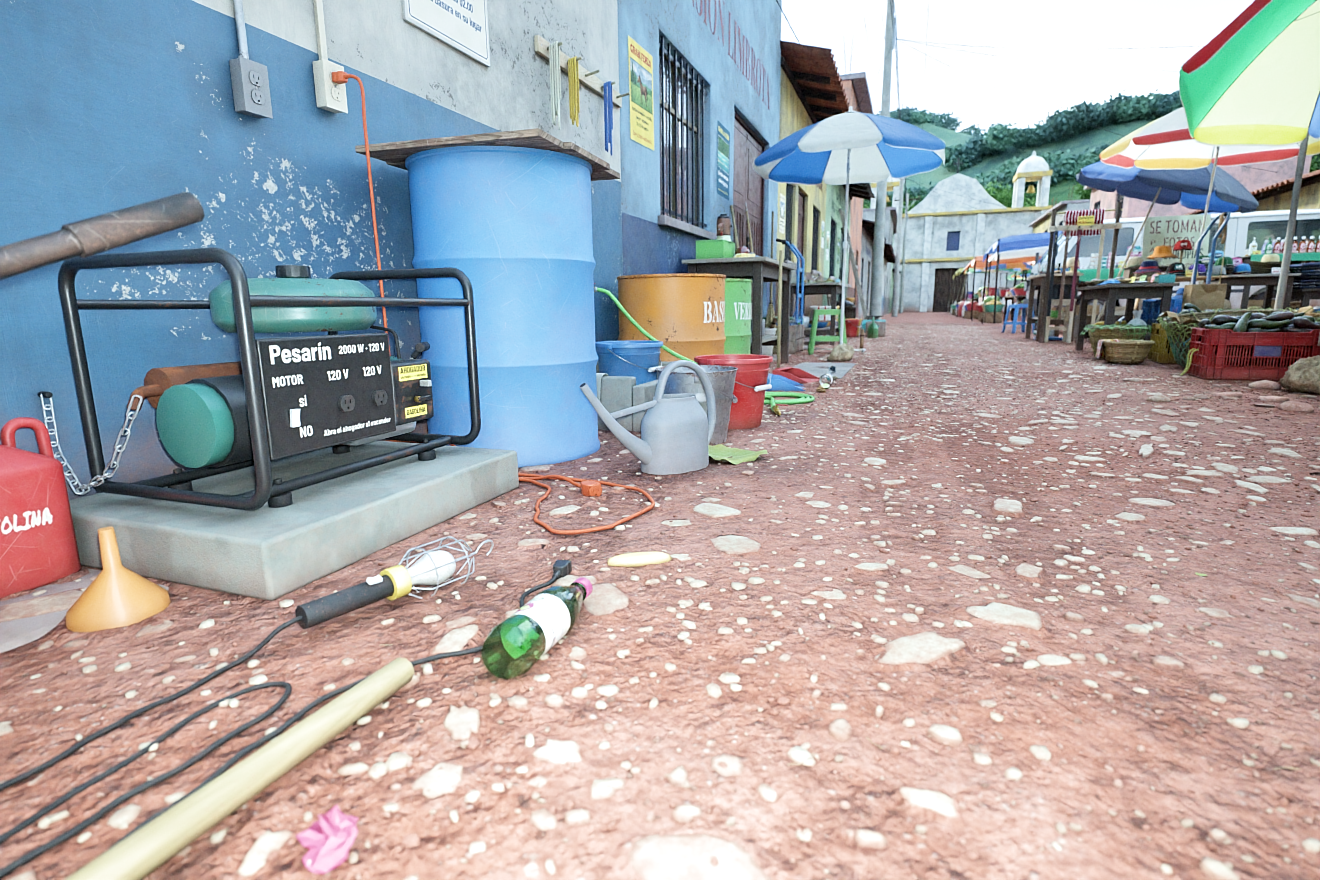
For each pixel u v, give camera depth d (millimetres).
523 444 1913
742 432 2428
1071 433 2360
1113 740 698
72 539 1159
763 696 780
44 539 1113
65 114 1245
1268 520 1391
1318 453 1993
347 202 1870
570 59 2902
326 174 1799
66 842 576
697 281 3171
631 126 3637
